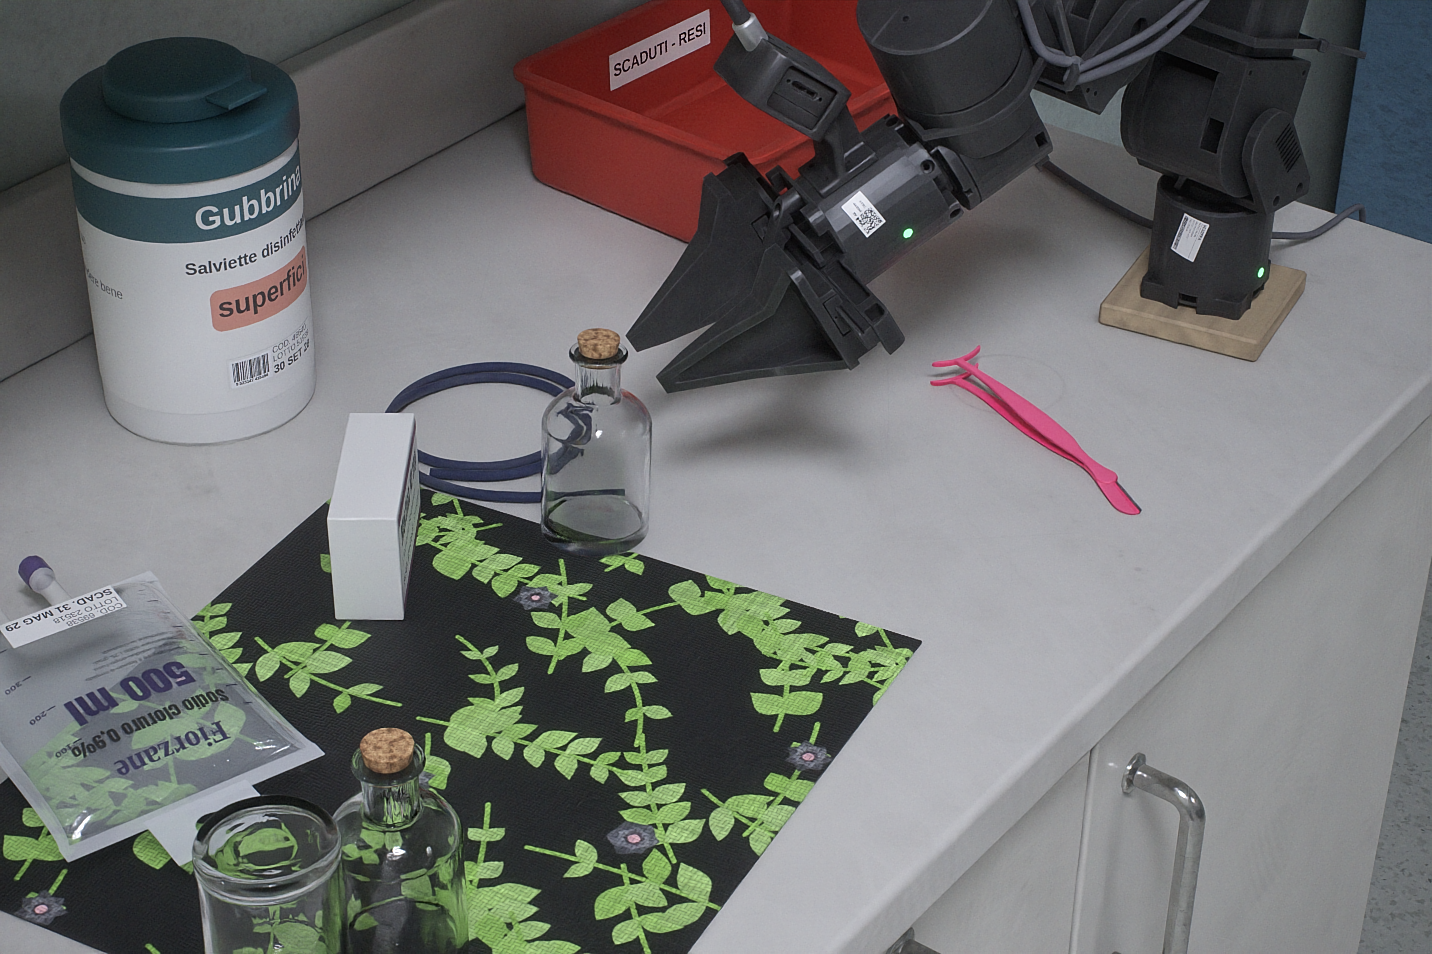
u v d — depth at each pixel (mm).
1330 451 1303
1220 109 1303
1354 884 1673
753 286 1171
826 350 1187
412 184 1532
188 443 1295
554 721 1120
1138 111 1334
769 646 1165
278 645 1163
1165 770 1318
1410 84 2553
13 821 1065
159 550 1225
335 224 1490
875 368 1365
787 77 1136
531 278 1441
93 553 1223
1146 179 1544
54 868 1042
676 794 1082
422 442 1303
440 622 1178
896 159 1177
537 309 1413
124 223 1234
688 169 1442
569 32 1624
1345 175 2639
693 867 1045
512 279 1440
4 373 1344
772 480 1278
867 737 1116
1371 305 1424
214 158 1215
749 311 1166
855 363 1172
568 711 1126
